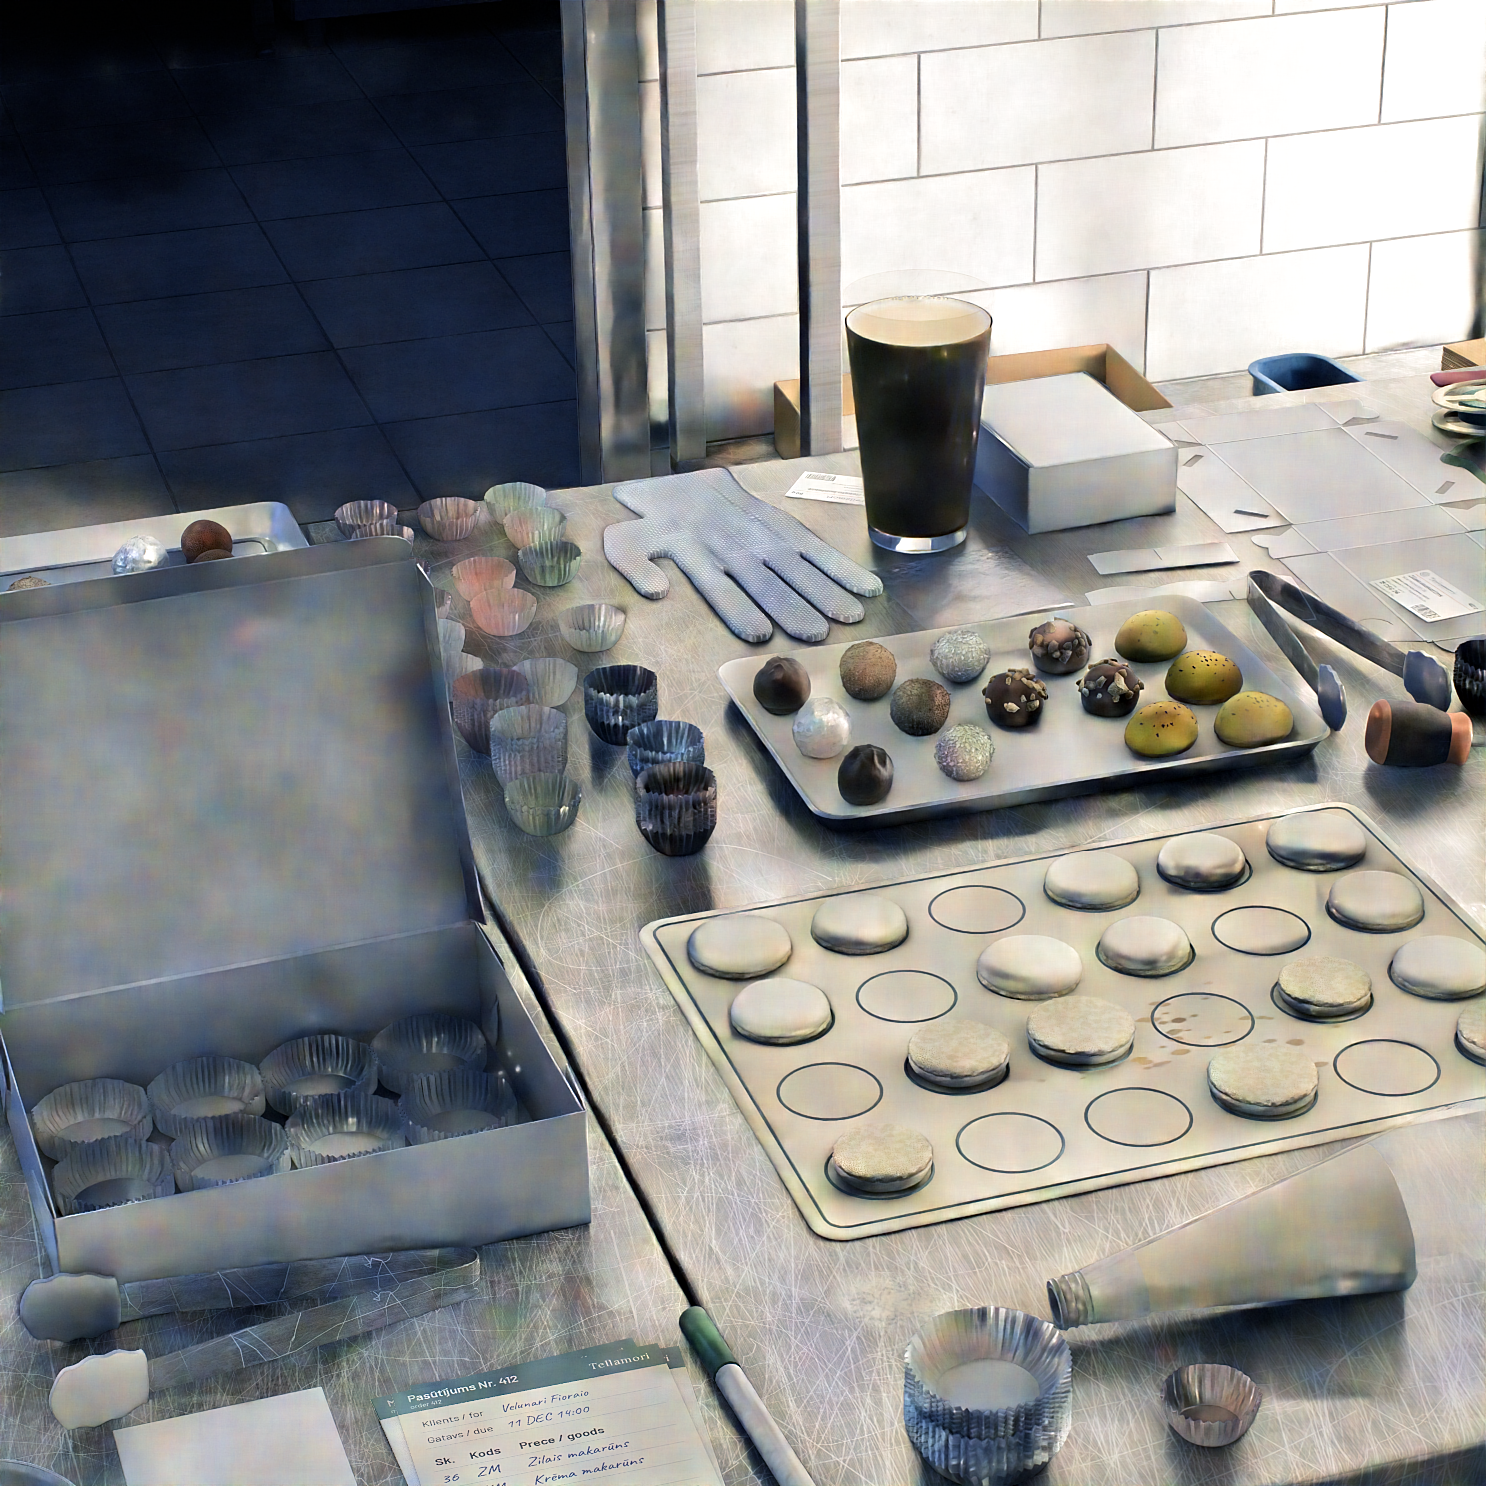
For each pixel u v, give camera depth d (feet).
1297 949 5.282
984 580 6.524
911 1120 4.880
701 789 5.617
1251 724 5.859
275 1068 4.988
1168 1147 4.809
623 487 6.918
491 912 5.442
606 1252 4.620
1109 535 6.705
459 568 6.522
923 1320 4.475
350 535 6.709
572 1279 4.568
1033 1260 4.588
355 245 17.427
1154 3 13.469
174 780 4.915
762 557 6.601
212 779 4.932
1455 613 6.348
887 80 13.271
